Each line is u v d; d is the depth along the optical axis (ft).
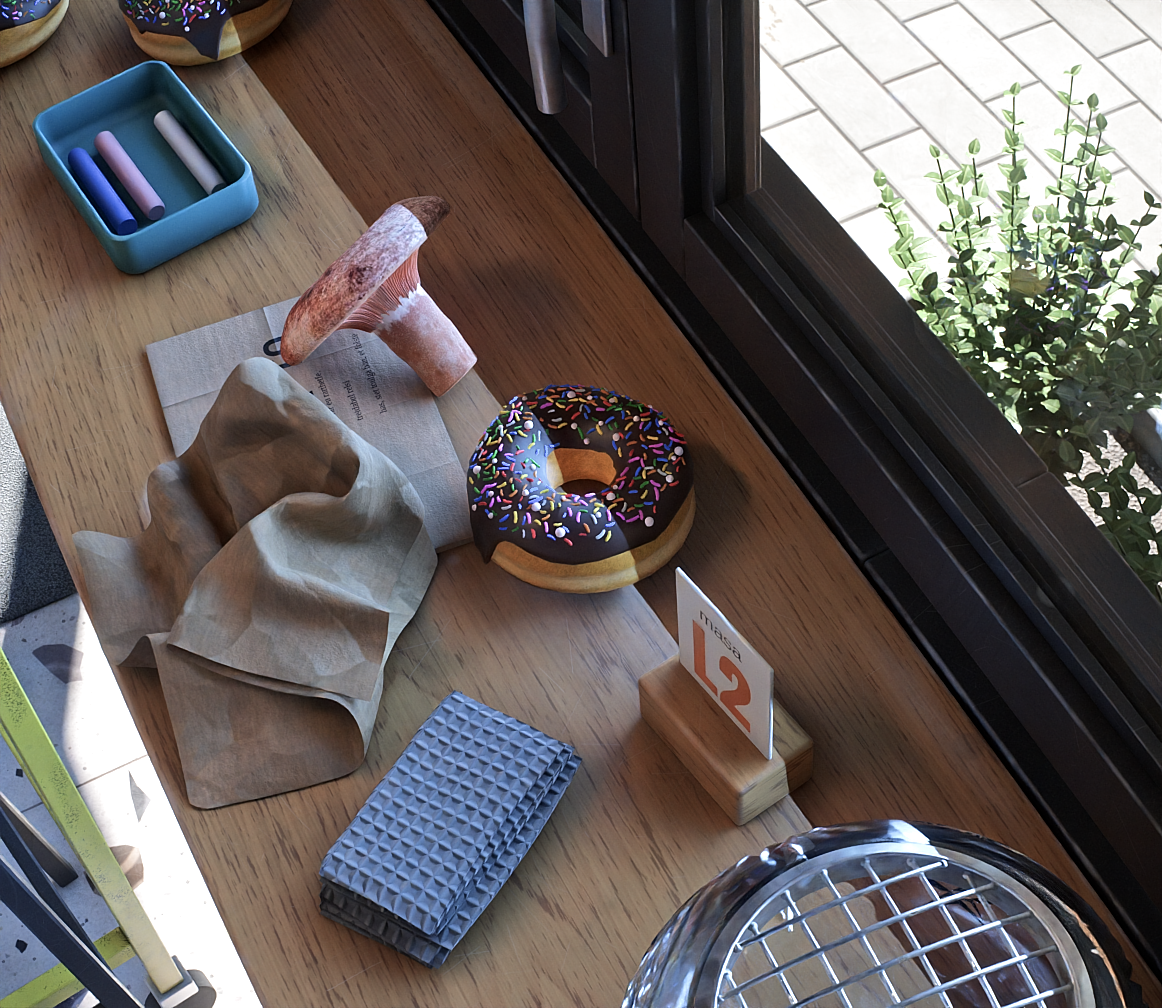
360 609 2.715
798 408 2.910
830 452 2.864
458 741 2.668
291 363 3.056
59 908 5.498
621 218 3.367
